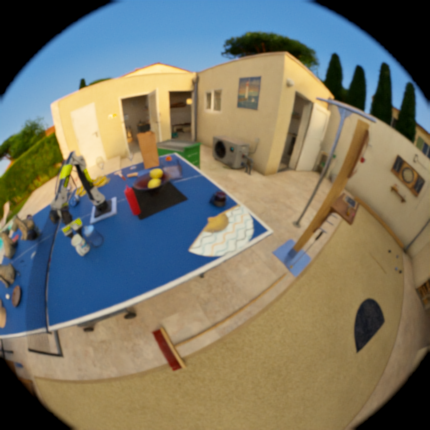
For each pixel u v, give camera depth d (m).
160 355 0.770
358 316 0.839
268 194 2.374
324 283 1.226
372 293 0.986
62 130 1.777
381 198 2.039
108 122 2.649
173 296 1.161
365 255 1.449
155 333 0.874
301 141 2.789
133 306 1.042
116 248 0.615
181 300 1.141
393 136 0.940
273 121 2.025
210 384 0.618
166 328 0.949
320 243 1.636
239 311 1.063
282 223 1.875
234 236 0.702
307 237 1.200
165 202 0.873
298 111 3.204
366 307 0.880
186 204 0.868
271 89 1.620
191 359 0.777
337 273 1.295
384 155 1.490
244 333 0.947
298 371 0.620
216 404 0.469
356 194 2.813
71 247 0.578
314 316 0.984
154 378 0.604
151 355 0.756
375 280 1.108
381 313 0.721
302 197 2.416
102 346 0.692
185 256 0.616
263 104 1.963
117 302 0.435
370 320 0.734
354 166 0.488
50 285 0.383
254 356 0.794
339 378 0.396
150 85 2.493
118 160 3.250
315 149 2.990
